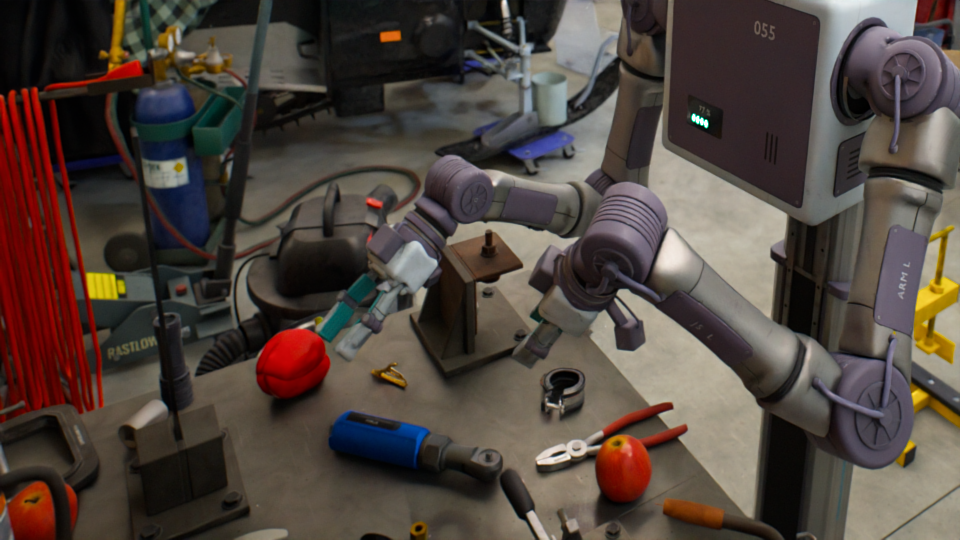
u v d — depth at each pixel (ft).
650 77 4.289
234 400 3.713
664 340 8.914
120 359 7.889
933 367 8.800
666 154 12.909
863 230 3.165
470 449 3.389
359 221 7.057
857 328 3.033
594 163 12.484
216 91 9.621
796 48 3.422
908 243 3.085
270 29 11.424
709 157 3.894
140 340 7.949
